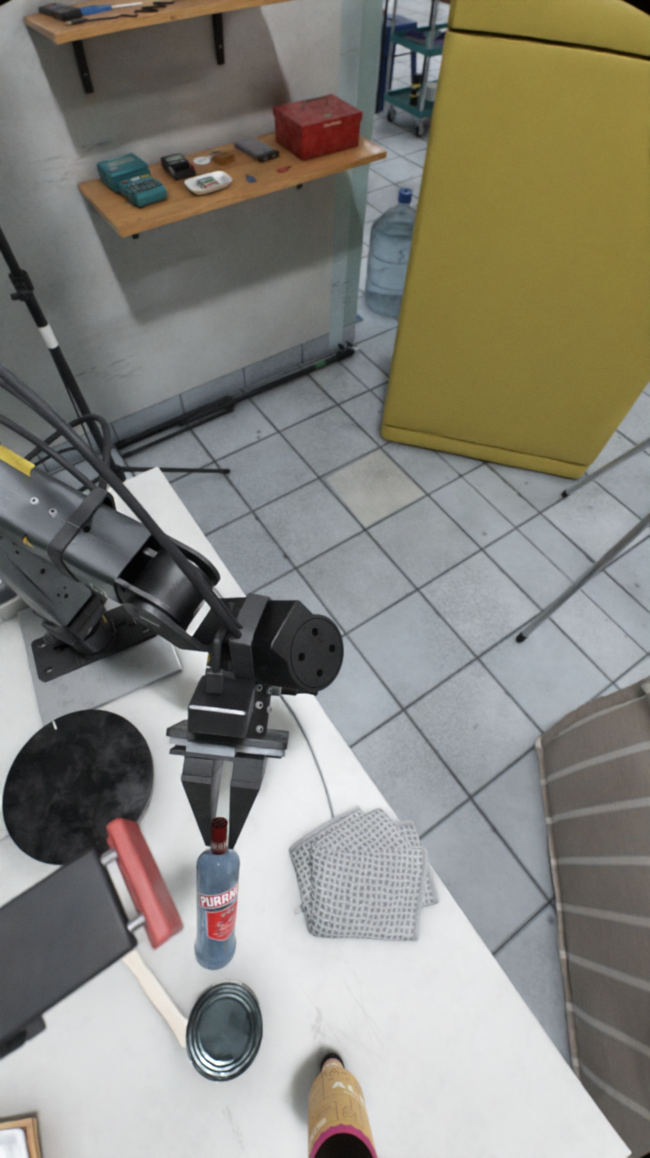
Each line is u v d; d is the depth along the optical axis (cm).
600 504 189.5
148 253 157.3
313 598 168.8
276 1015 57.9
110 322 166.6
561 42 103.1
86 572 38.7
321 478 194.8
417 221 135.7
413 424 193.3
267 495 190.4
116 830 19.6
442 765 142.4
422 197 130.6
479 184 124.7
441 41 325.2
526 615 166.1
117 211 126.6
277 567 174.7
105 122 127.9
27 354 159.2
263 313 197.6
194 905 63.2
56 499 40.3
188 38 124.5
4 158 122.2
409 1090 54.7
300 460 199.3
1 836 65.1
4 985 17.2
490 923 123.7
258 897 63.7
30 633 80.5
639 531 123.6
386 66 356.5
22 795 65.8
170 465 197.7
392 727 147.7
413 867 62.7
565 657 158.8
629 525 184.7
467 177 124.2
